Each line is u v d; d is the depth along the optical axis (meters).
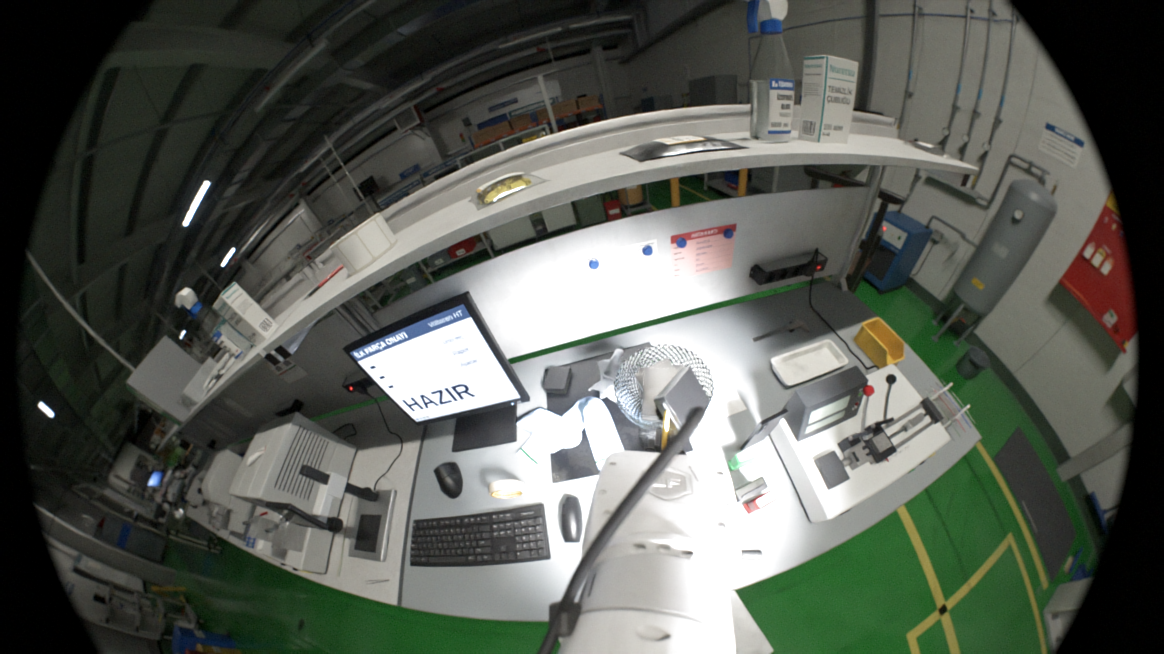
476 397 0.673
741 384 0.665
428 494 0.686
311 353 0.730
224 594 1.020
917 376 0.462
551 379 0.822
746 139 0.329
